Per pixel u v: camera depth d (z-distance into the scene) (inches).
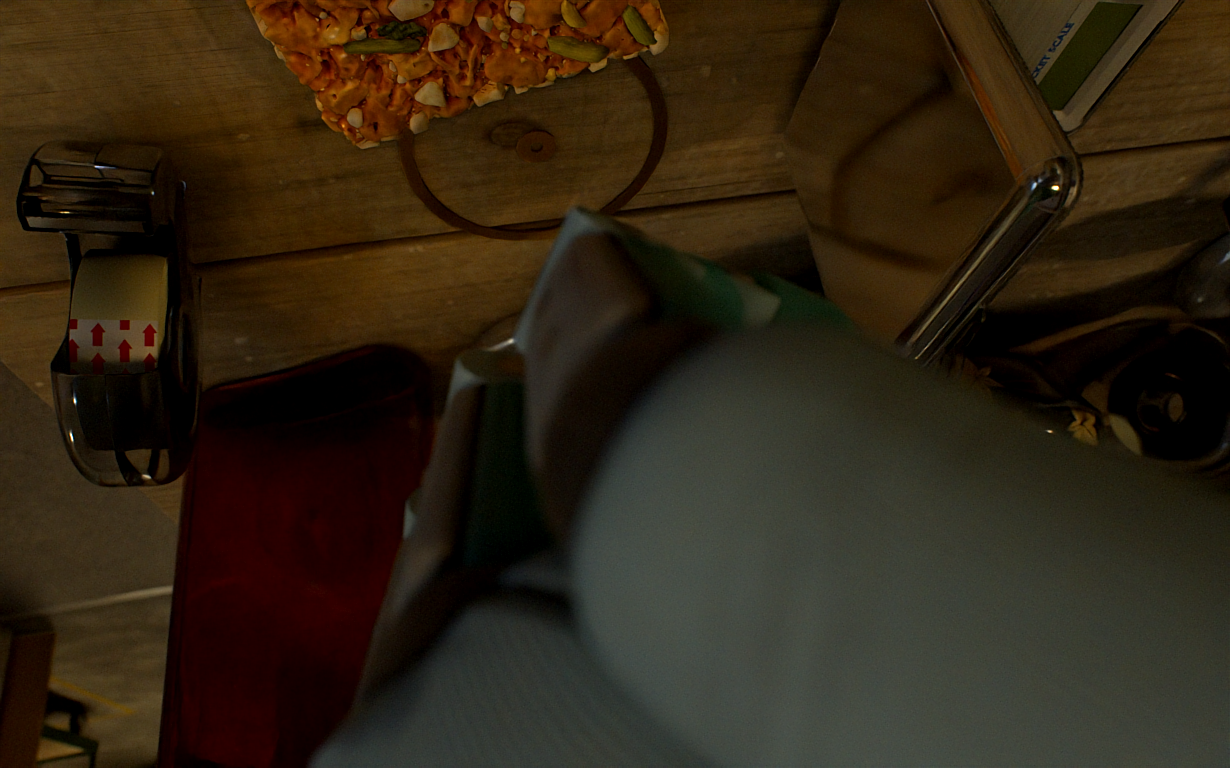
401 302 11.38
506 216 10.35
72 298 7.84
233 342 11.42
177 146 8.58
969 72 5.91
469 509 2.25
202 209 9.34
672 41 8.63
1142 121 11.08
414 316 11.69
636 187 10.30
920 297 6.42
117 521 86.92
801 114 8.80
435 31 7.46
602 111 9.24
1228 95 10.96
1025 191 5.30
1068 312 15.16
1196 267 14.21
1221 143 11.92
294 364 12.10
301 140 8.81
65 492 80.12
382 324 11.71
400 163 9.32
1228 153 12.03
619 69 8.80
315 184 9.34
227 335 11.27
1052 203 5.24
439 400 13.67
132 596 103.60
